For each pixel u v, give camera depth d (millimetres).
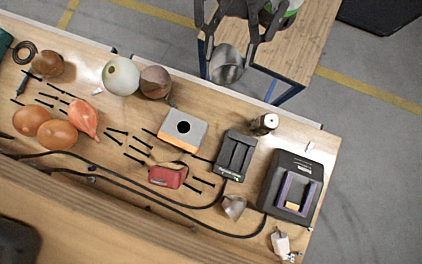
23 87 515
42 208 62
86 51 533
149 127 509
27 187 63
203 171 496
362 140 1400
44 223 61
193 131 417
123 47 1486
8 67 529
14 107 516
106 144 504
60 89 515
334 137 504
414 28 1497
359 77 1453
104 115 513
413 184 1363
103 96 518
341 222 1338
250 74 1457
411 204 1347
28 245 53
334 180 1370
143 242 61
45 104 510
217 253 70
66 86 522
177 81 522
